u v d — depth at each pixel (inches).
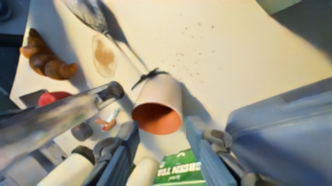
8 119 5.92
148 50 8.75
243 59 6.79
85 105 8.10
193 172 8.58
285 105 5.27
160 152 13.18
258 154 5.69
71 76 12.53
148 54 8.88
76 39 11.04
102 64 11.10
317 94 5.06
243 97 7.59
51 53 12.56
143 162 13.43
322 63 5.86
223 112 8.48
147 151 14.06
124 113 12.84
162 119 8.76
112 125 13.09
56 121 6.74
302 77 6.26
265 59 6.46
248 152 5.85
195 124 3.37
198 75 8.08
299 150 4.99
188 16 6.96
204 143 2.59
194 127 3.27
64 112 7.11
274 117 5.43
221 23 6.52
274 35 6.00
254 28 6.14
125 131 3.27
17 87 19.72
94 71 11.90
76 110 7.61
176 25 7.38
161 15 7.48
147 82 7.71
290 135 4.89
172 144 11.91
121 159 2.43
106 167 2.24
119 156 2.42
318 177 5.16
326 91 4.95
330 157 4.72
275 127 5.15
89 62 11.64
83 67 12.27
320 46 5.68
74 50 11.73
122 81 11.03
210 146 2.49
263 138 5.34
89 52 11.10
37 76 16.26
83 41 10.83
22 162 33.33
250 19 6.07
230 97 7.88
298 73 6.25
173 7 7.08
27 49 11.57
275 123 5.22
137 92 10.87
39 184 16.18
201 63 7.70
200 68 7.84
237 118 6.76
